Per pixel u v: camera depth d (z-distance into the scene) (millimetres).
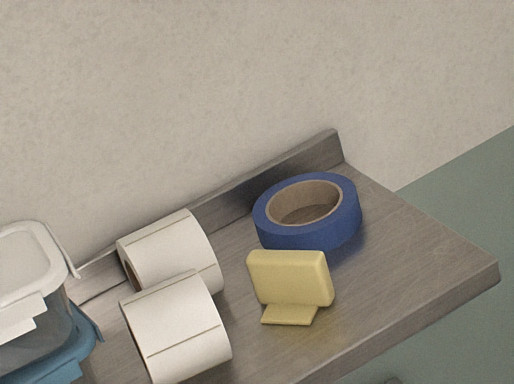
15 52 959
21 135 988
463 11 1169
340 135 1150
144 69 1021
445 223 1260
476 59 1199
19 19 951
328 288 958
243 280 1027
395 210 1056
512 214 1304
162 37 1019
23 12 951
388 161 1191
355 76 1133
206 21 1034
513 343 1381
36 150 999
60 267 855
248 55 1067
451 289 950
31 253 885
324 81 1118
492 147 1253
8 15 945
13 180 999
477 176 1258
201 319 895
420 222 1031
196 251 974
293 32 1082
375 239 1028
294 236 1021
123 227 1068
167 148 1061
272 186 1094
